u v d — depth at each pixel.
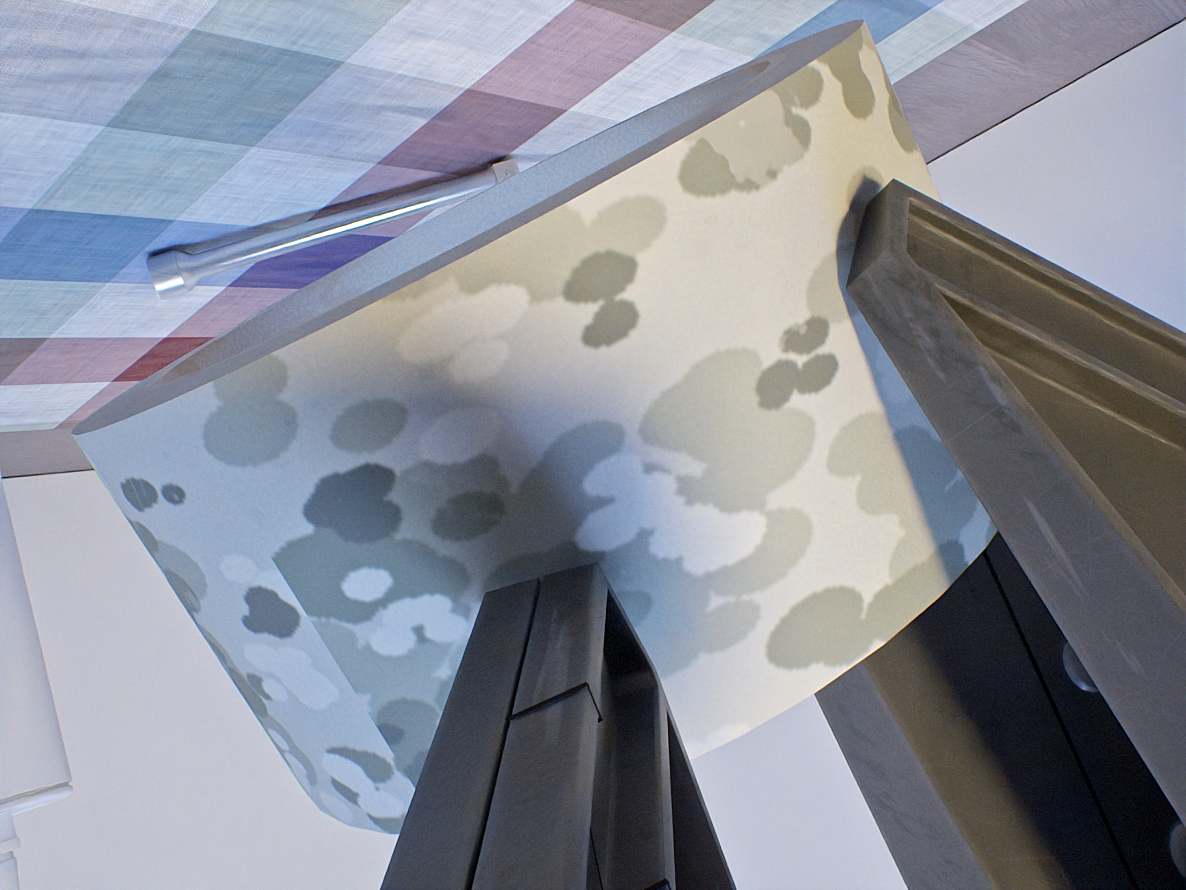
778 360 0.101
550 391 0.096
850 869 0.738
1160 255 0.607
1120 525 0.089
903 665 0.120
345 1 0.354
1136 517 0.100
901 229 0.101
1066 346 0.101
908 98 0.577
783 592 0.103
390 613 0.103
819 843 0.751
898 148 0.116
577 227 0.094
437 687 0.105
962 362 0.096
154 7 0.328
